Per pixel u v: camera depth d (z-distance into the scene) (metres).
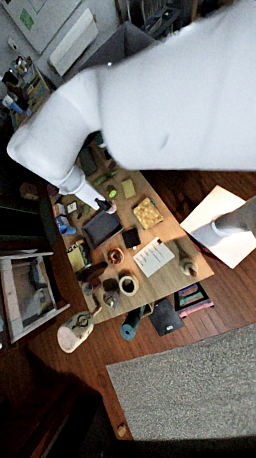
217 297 1.029
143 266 0.620
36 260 1.782
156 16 1.251
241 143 0.060
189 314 1.093
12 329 1.047
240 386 0.864
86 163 0.871
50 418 1.138
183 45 0.053
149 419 1.065
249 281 0.957
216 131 0.060
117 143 0.092
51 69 1.736
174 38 0.057
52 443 1.027
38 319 1.555
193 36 0.051
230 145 0.063
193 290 1.113
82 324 0.500
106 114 0.082
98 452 0.970
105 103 0.080
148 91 0.065
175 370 1.056
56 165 0.161
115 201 0.752
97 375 1.346
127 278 0.615
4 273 1.241
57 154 0.158
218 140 0.063
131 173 0.737
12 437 1.062
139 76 0.065
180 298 0.808
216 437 0.862
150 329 1.205
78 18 1.528
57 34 1.566
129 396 1.170
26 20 1.357
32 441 0.978
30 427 1.086
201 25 0.050
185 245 0.563
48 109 0.153
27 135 0.147
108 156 0.820
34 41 1.514
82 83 0.140
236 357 0.905
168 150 0.081
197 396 0.958
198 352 1.012
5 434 1.140
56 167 0.163
